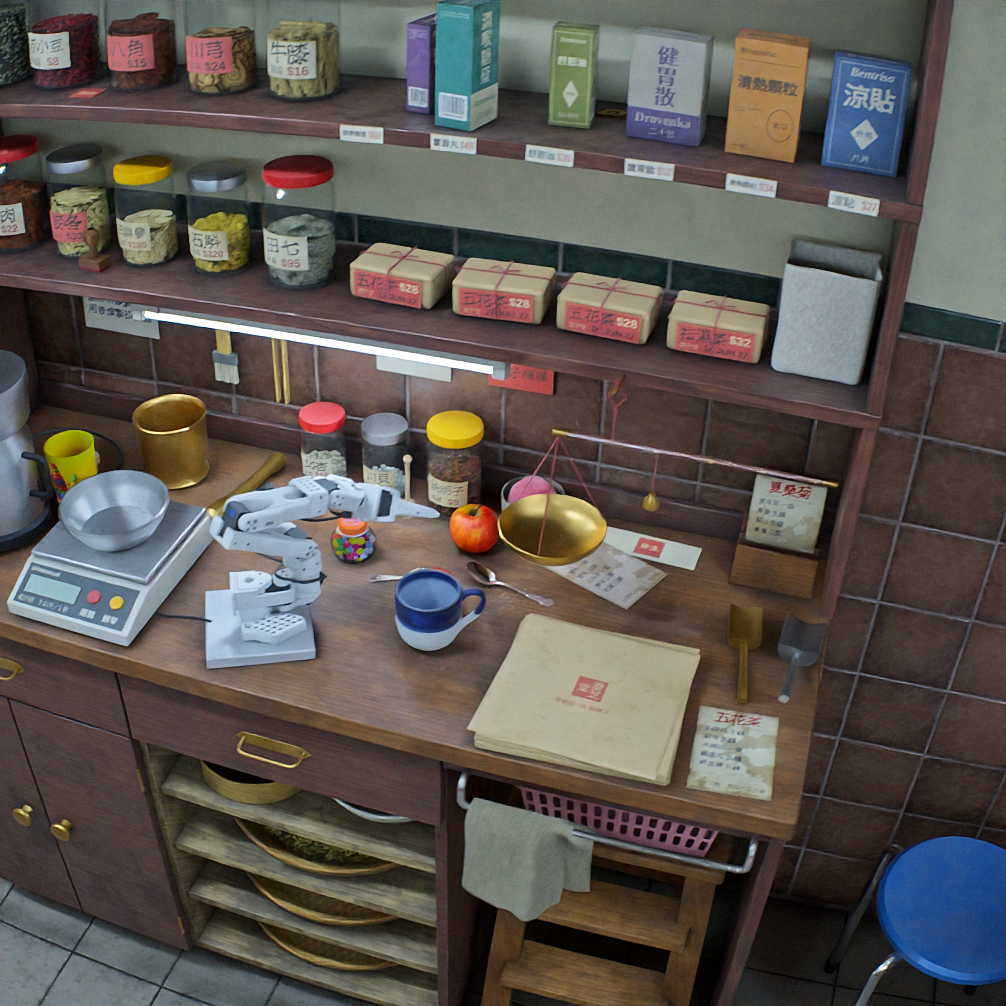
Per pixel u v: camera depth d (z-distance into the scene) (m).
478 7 1.361
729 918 2.315
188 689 1.629
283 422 2.044
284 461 2.005
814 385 1.529
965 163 1.470
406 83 1.613
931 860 1.880
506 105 1.537
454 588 1.665
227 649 1.633
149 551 1.719
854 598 1.902
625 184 1.635
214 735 1.706
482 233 1.741
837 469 1.783
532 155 1.417
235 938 2.131
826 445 1.766
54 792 1.945
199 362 2.025
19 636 1.689
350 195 1.767
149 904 2.059
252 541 1.549
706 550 1.870
